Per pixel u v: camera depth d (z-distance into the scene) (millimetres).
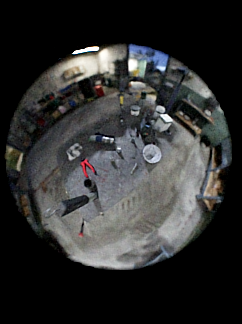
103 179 417
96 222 901
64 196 1086
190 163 1198
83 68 2104
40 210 889
